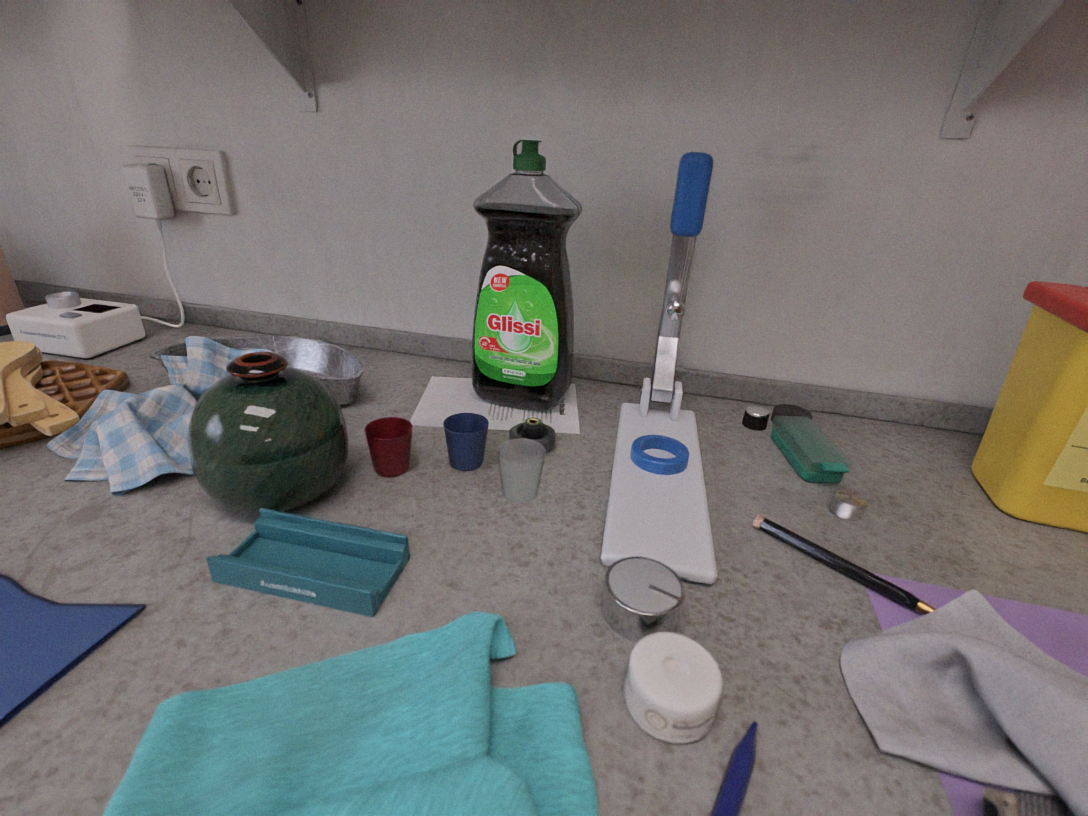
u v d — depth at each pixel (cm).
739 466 51.9
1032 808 25.3
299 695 29.1
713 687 27.6
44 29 70.9
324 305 77.5
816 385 62.7
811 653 33.0
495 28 57.8
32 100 75.8
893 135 53.0
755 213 58.8
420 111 63.3
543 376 58.2
